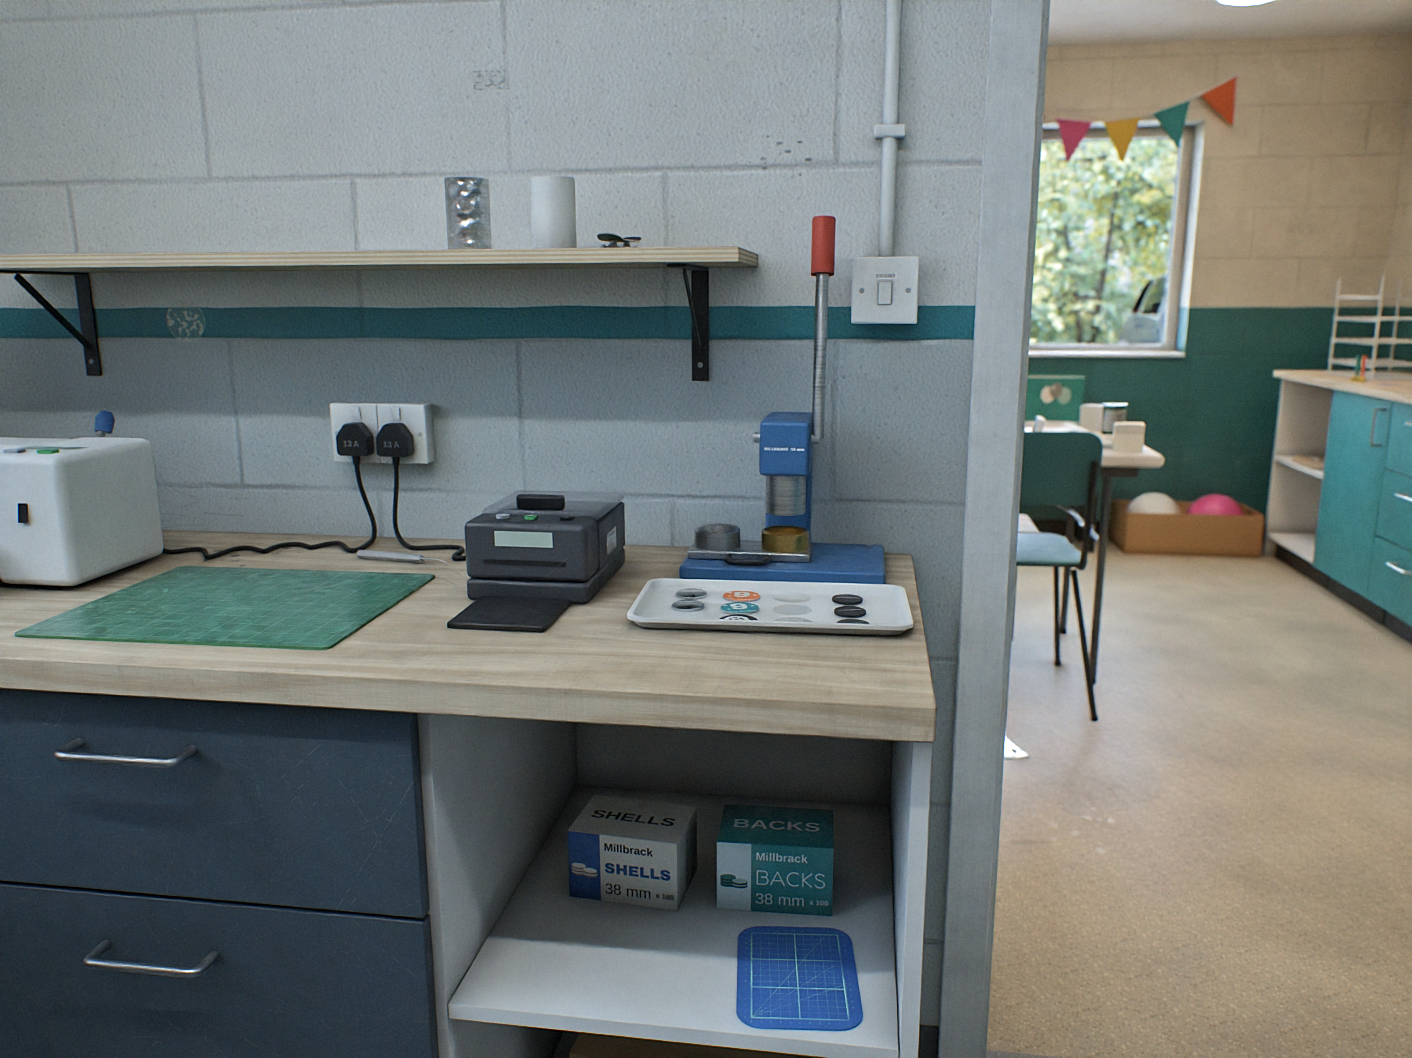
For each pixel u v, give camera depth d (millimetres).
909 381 1451
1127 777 2700
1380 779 2683
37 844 1147
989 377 1419
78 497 1307
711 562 1376
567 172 1463
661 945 1232
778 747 1577
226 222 1553
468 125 1470
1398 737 2937
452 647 1101
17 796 1138
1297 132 4854
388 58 1468
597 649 1093
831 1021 1098
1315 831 2425
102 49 1528
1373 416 3811
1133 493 5300
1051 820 2480
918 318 1431
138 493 1415
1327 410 4796
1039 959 1961
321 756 1070
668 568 1418
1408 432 3638
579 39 1423
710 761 1599
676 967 1191
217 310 1584
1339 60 4768
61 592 1314
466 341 1535
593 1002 1133
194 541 1587
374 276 1536
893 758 1486
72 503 1297
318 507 1626
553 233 1337
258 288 1567
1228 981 1896
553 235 1337
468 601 1268
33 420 1670
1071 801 2573
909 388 1453
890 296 1397
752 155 1420
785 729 964
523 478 1565
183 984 1156
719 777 1602
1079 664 3529
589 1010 1120
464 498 1586
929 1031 1650
